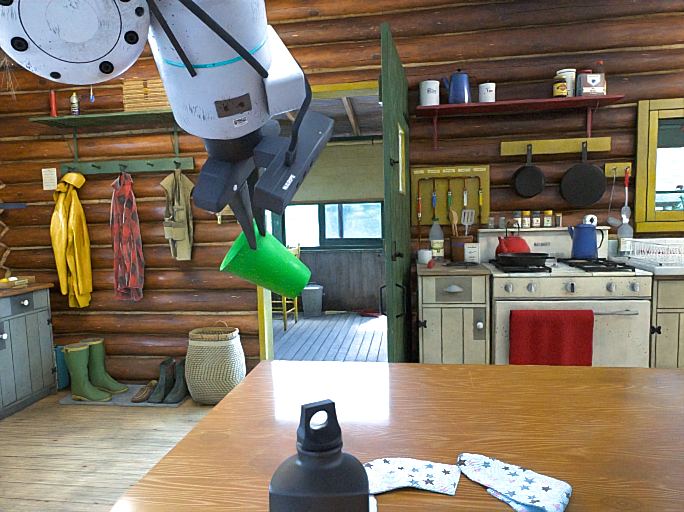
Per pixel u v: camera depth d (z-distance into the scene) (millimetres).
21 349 3175
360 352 4310
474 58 3083
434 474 635
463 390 935
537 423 782
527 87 3034
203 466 678
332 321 5584
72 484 2286
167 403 3203
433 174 3120
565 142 2990
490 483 606
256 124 438
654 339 2470
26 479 2343
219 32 347
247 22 372
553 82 3026
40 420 3036
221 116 416
